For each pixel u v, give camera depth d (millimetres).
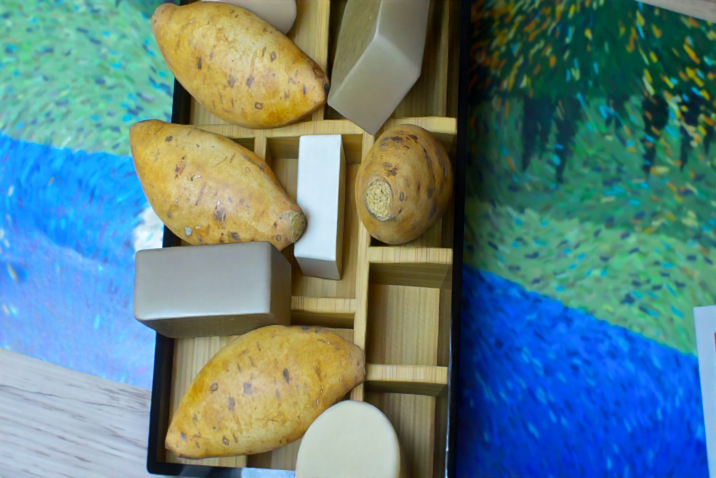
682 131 742
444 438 623
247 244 617
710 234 732
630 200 735
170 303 618
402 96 630
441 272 661
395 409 699
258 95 649
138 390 715
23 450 709
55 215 731
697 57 749
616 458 710
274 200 637
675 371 718
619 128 742
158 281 622
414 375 630
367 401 699
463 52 642
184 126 657
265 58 647
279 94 648
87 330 720
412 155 594
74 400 714
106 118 741
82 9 751
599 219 733
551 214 733
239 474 642
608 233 731
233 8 661
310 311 656
